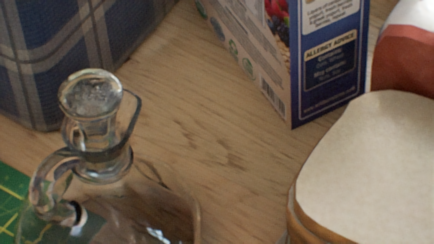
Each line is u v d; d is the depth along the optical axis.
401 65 0.787
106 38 0.886
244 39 0.882
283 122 0.882
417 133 0.772
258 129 0.880
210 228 0.830
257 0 0.828
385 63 0.795
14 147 0.882
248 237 0.824
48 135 0.887
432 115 0.780
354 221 0.734
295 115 0.866
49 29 0.819
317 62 0.838
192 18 0.950
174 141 0.877
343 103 0.885
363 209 0.739
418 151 0.763
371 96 0.792
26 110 0.871
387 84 0.808
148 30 0.933
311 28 0.810
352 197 0.745
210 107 0.895
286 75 0.838
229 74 0.913
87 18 0.853
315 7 0.798
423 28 0.765
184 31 0.942
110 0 0.869
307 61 0.832
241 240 0.823
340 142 0.771
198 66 0.920
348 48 0.844
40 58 0.829
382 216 0.735
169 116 0.892
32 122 0.879
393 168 0.756
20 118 0.884
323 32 0.819
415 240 0.723
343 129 0.777
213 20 0.926
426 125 0.775
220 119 0.887
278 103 0.875
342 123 0.780
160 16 0.941
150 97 0.904
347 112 0.785
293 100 0.853
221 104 0.896
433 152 0.762
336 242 0.734
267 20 0.827
